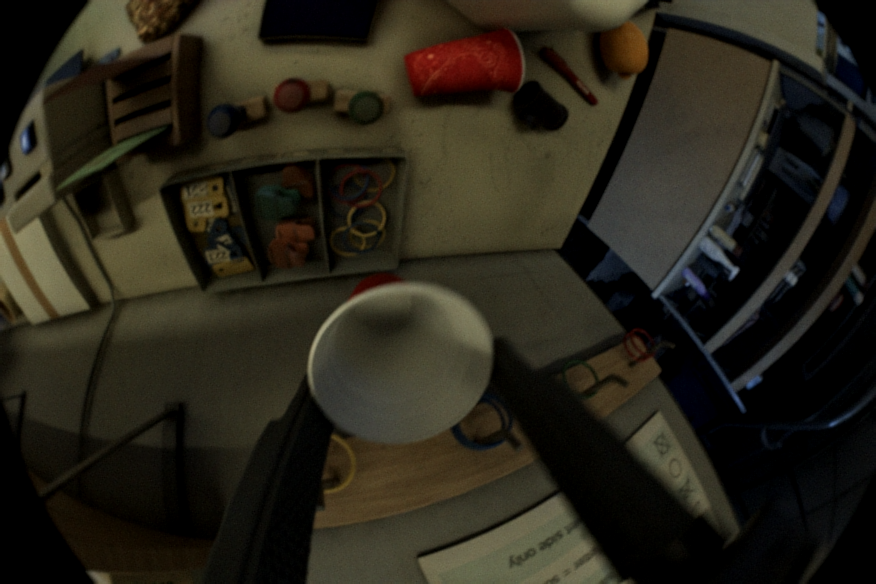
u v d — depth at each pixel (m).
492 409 0.253
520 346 0.345
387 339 0.196
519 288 0.434
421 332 0.183
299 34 0.141
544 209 0.454
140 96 0.072
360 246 0.362
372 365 0.158
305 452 0.071
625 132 1.412
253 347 0.257
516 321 0.378
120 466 0.077
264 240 0.295
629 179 1.383
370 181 0.303
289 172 0.228
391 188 0.321
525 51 0.233
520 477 0.218
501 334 0.355
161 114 0.101
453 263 0.447
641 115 1.151
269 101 0.186
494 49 0.179
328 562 0.124
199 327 0.248
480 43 0.178
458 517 0.181
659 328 3.739
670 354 2.985
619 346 0.352
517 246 0.502
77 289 0.118
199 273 0.253
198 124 0.154
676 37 0.667
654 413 0.290
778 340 0.609
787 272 0.549
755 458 0.919
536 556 0.151
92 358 0.126
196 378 0.203
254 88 0.167
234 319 0.275
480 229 0.436
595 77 0.278
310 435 0.079
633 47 0.187
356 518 0.151
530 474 0.221
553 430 0.066
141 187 0.154
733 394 0.820
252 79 0.159
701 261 1.199
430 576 0.131
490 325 0.363
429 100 0.255
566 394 0.079
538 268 0.489
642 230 1.376
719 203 0.855
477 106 0.278
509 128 0.315
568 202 0.462
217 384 0.210
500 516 0.186
